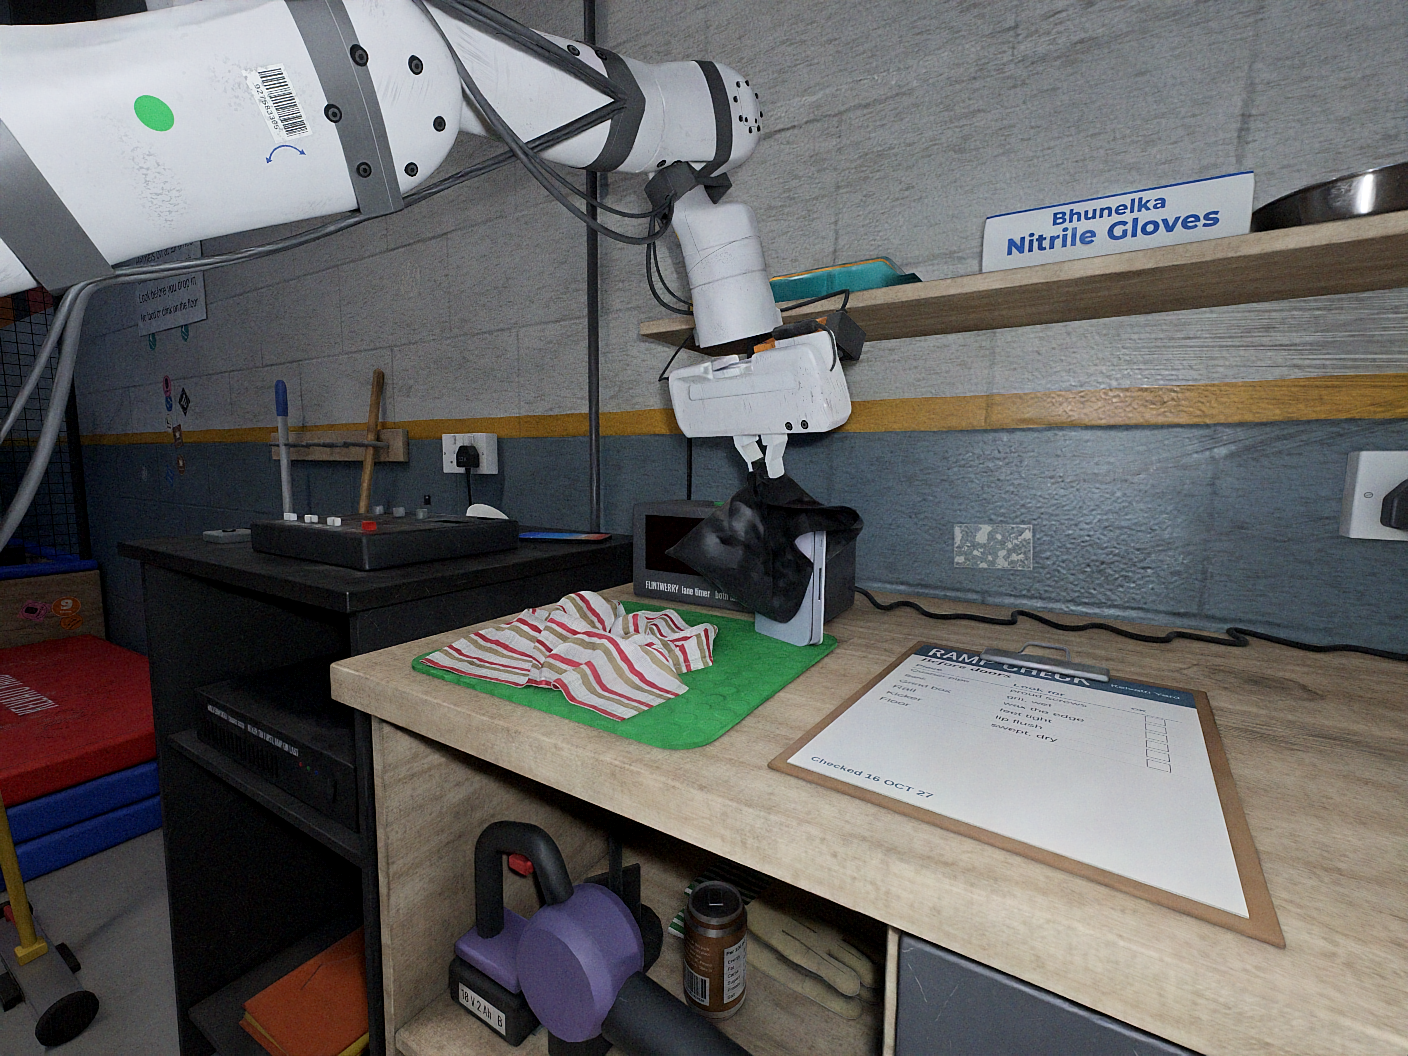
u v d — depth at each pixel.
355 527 0.801
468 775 0.659
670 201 0.493
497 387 1.291
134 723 1.786
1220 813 0.319
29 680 2.124
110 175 0.211
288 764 0.832
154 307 2.201
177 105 0.213
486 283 1.281
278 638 1.149
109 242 0.226
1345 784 0.359
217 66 0.215
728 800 0.334
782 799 0.334
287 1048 0.966
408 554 0.773
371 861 0.684
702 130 0.452
